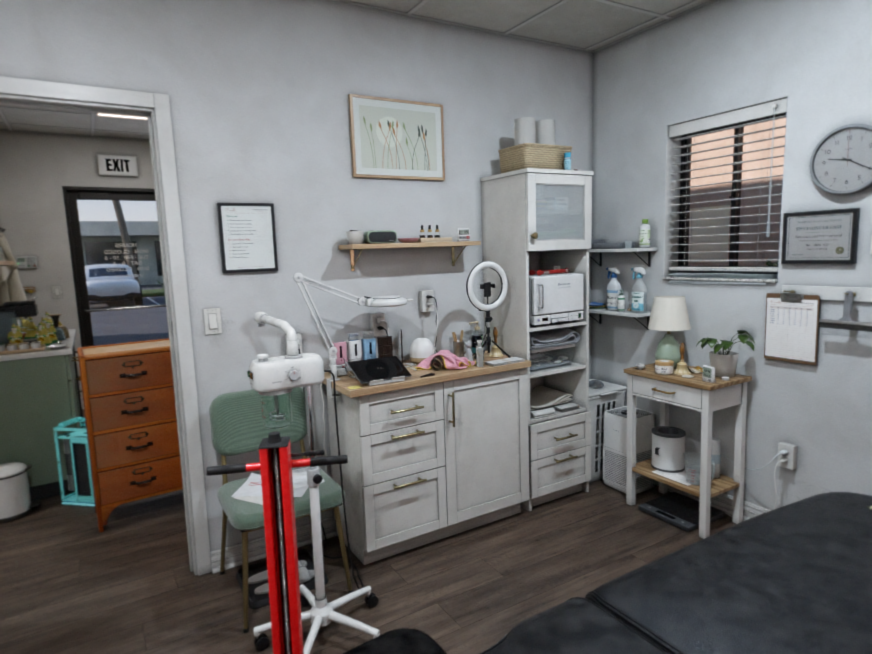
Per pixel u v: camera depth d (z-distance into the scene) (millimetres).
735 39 2780
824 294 2533
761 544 1430
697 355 3107
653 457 3093
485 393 2827
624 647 1086
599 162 3562
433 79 2981
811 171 2510
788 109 2605
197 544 2580
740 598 1213
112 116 4695
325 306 2795
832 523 1522
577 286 3115
